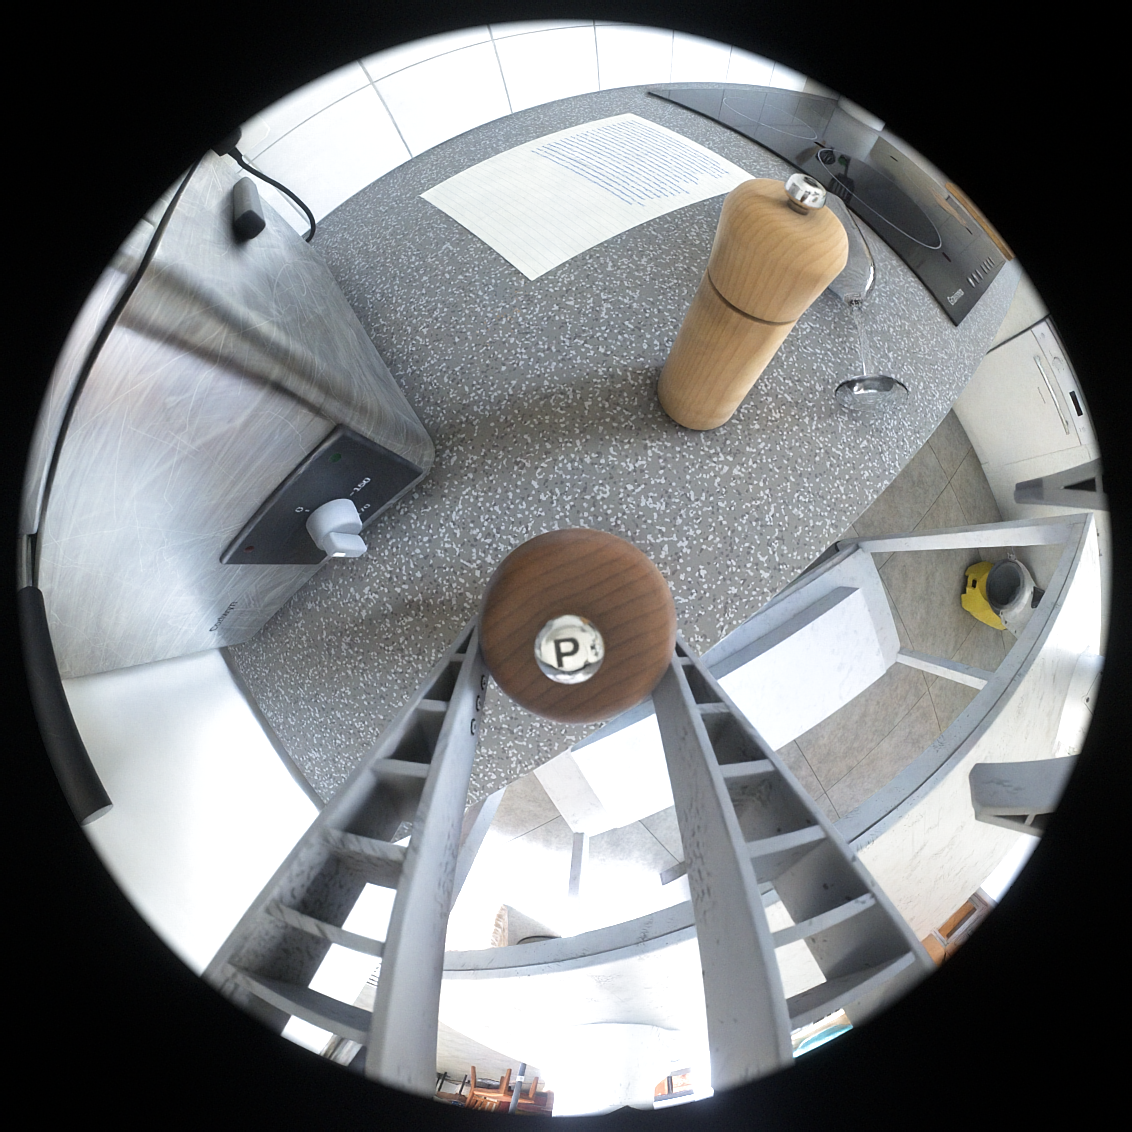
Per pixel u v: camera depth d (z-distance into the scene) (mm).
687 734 70
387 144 216
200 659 255
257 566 180
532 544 84
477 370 250
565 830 1165
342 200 260
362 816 53
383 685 257
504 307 248
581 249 241
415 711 71
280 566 200
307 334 116
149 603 118
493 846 1189
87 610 75
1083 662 136
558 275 244
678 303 236
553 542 81
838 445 227
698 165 229
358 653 259
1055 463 497
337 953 165
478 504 250
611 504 242
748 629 966
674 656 88
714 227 232
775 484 232
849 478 226
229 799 198
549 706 79
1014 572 769
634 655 77
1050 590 201
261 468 124
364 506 206
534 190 244
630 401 240
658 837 1136
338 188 240
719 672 911
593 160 239
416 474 216
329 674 262
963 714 227
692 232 234
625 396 241
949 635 1023
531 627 79
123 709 144
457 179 251
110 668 111
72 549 54
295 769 286
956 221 176
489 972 235
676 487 238
